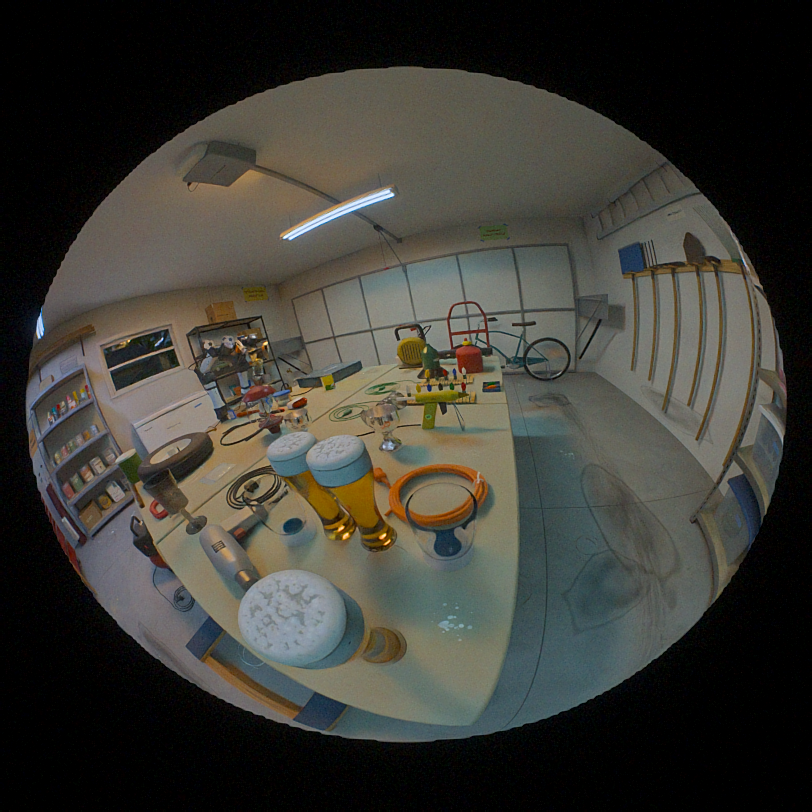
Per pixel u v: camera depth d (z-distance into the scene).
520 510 1.065
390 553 0.316
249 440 0.841
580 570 0.634
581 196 1.303
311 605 0.085
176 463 0.574
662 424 1.322
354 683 0.106
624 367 1.989
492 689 0.080
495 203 1.829
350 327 3.833
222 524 0.341
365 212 1.877
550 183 1.202
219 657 0.273
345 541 0.349
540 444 1.578
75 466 0.751
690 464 0.827
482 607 0.204
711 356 0.667
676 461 0.921
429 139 0.748
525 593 0.628
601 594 0.482
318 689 0.087
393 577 0.272
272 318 3.890
